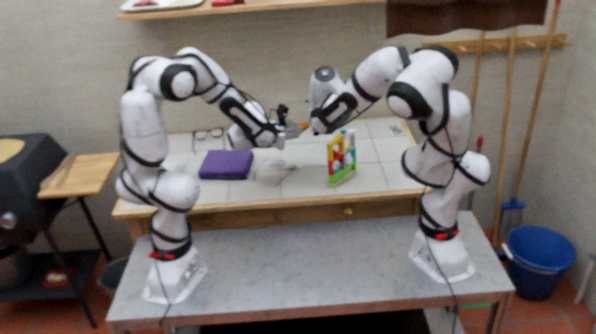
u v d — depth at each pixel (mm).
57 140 2192
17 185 1741
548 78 2119
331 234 1643
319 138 2045
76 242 2533
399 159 1855
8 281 2117
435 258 1424
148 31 1936
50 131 2165
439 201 1378
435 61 1112
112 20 1905
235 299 1414
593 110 1956
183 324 1399
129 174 1282
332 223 1694
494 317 1453
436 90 1102
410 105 1083
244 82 2074
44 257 2321
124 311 1399
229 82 1377
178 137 2137
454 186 1326
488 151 2320
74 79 2034
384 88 1211
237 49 1993
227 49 1991
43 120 2134
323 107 1432
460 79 2106
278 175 1811
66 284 2138
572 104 2106
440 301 1393
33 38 1930
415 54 1164
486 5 1021
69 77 2028
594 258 1936
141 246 1650
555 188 2305
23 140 1921
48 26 1907
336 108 1343
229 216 1733
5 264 2062
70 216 2436
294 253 1571
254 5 1704
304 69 2053
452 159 1239
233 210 1674
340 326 1798
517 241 2230
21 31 1913
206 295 1435
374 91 1237
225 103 1375
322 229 1669
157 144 1252
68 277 1995
